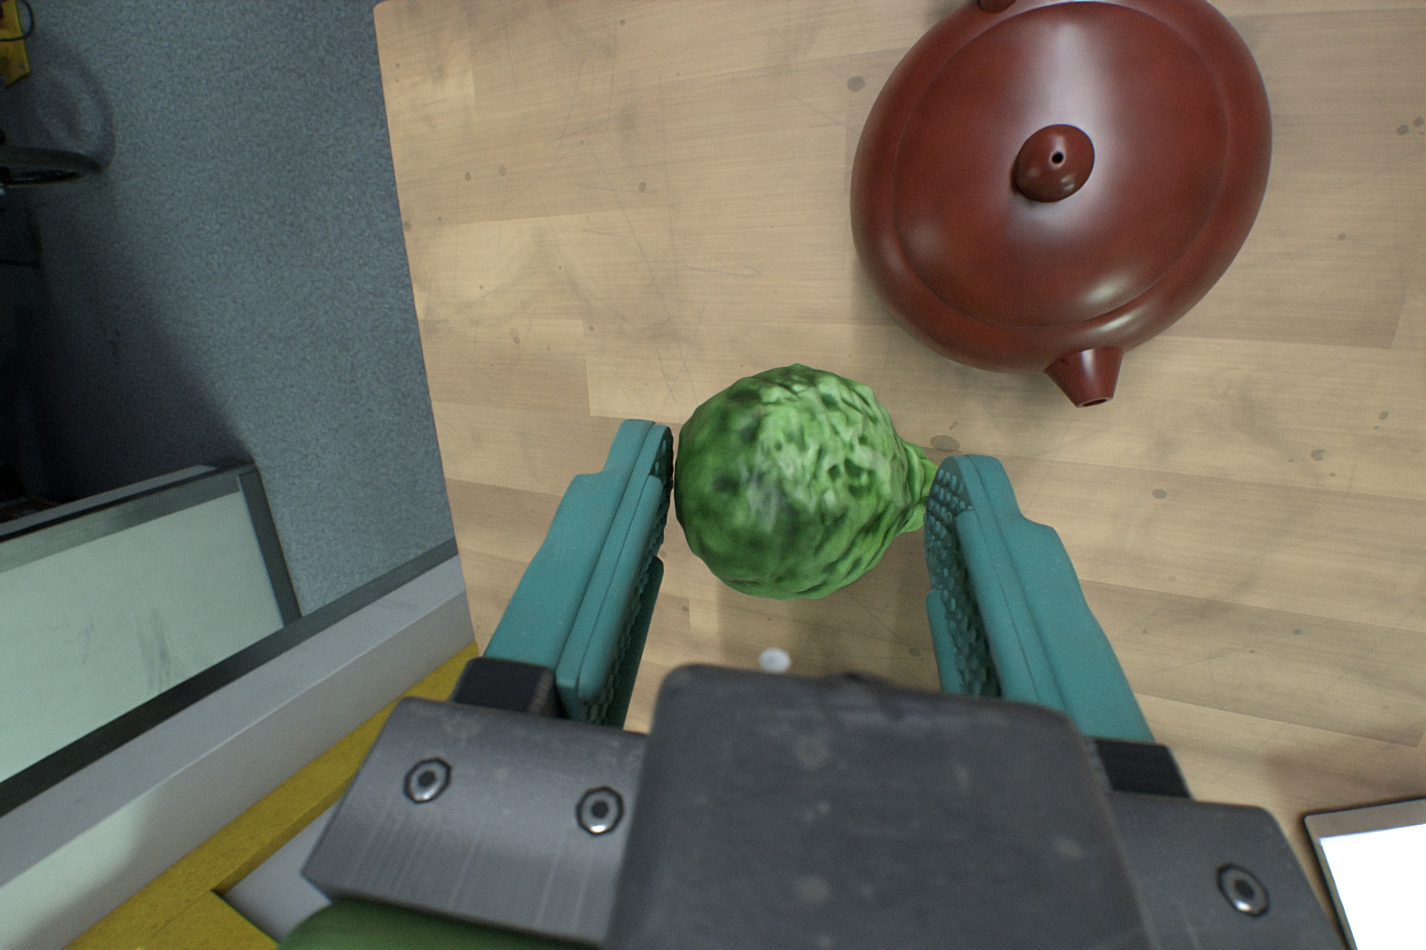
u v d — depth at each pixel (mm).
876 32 176
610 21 207
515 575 323
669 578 280
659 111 211
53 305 2190
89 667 1510
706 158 210
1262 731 195
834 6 178
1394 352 150
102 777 666
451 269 273
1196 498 182
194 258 1668
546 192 240
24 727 1383
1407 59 130
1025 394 193
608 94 216
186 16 1373
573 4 210
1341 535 168
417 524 1617
